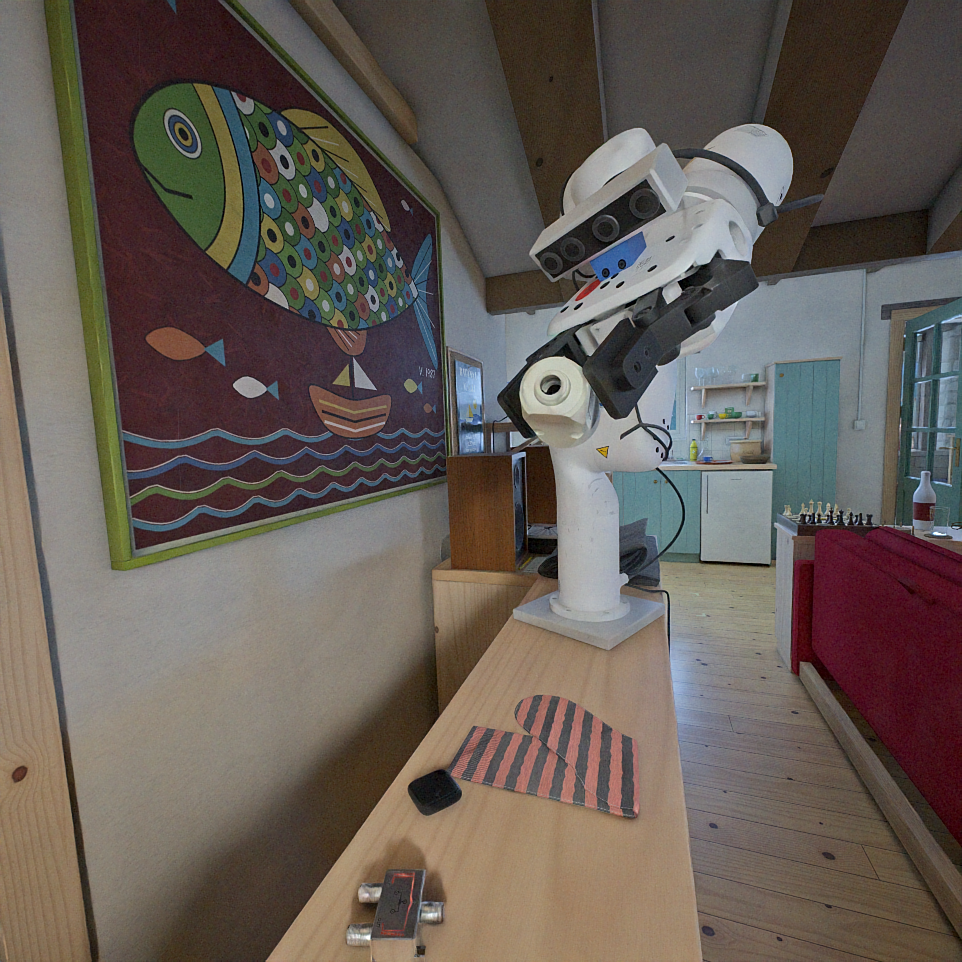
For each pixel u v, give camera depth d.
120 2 0.669
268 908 0.950
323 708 1.114
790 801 1.558
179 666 0.771
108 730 0.668
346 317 1.174
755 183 0.298
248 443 0.883
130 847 0.696
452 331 1.870
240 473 0.866
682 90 1.375
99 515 0.658
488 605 1.542
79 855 0.634
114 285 0.661
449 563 1.659
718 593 3.504
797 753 1.782
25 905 0.566
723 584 3.697
